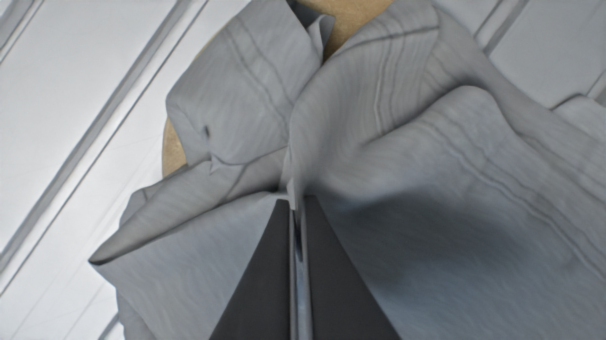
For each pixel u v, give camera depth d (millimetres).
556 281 215
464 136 182
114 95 218
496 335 218
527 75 221
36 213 223
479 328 214
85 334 223
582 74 222
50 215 231
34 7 225
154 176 219
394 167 164
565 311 219
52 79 215
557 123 218
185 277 172
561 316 219
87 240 220
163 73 216
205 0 227
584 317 219
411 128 168
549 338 219
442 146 173
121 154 218
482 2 218
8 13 214
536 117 217
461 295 205
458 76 200
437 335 212
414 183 182
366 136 178
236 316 103
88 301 222
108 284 222
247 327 100
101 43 215
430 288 193
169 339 181
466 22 219
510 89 214
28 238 232
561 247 213
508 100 215
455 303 206
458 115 171
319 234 129
